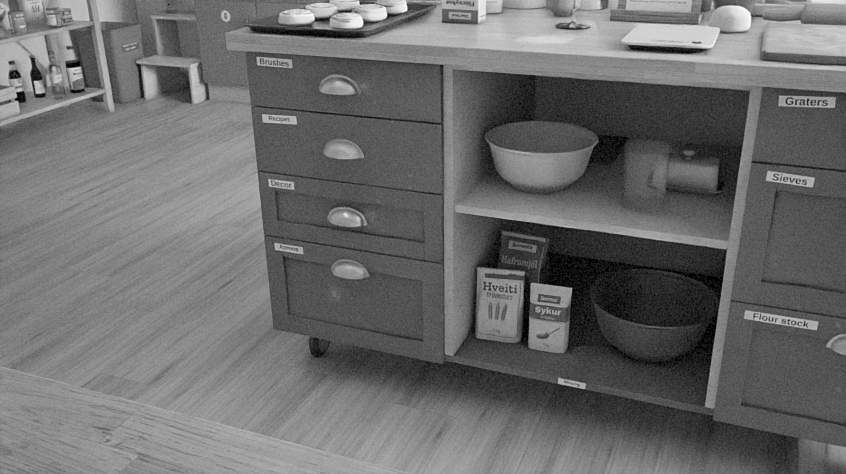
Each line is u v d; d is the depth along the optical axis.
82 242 3.028
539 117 2.385
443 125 1.764
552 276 2.380
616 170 2.045
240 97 4.869
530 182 1.849
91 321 2.478
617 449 1.887
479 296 2.045
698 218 1.750
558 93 2.336
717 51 1.561
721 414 1.753
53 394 0.539
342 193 1.911
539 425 1.974
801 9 1.897
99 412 0.520
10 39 4.060
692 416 1.998
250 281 2.711
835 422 1.671
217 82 4.831
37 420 0.513
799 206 1.539
